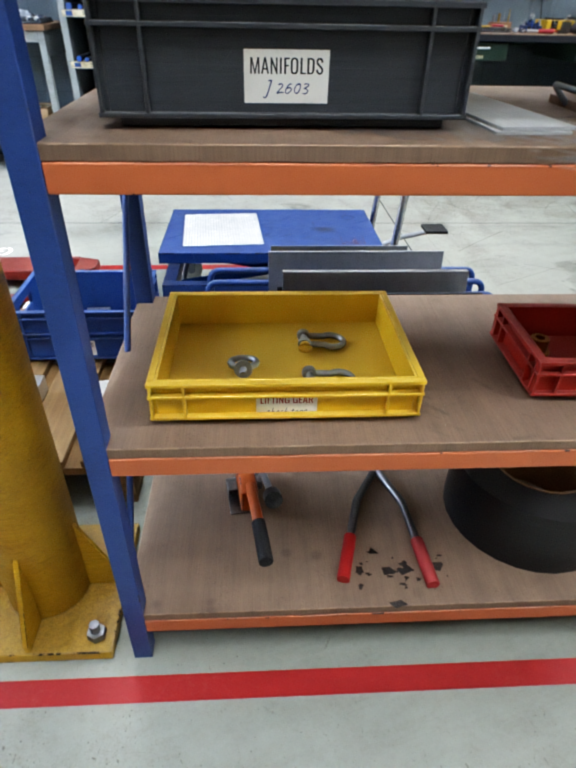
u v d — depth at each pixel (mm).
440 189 581
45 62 3555
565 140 589
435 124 629
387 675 1056
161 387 770
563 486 1222
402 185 577
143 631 1024
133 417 828
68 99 4205
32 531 981
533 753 951
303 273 1454
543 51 3977
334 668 1065
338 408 821
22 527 966
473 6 551
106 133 578
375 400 816
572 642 1118
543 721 994
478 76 4255
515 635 1128
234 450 780
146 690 1025
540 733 977
